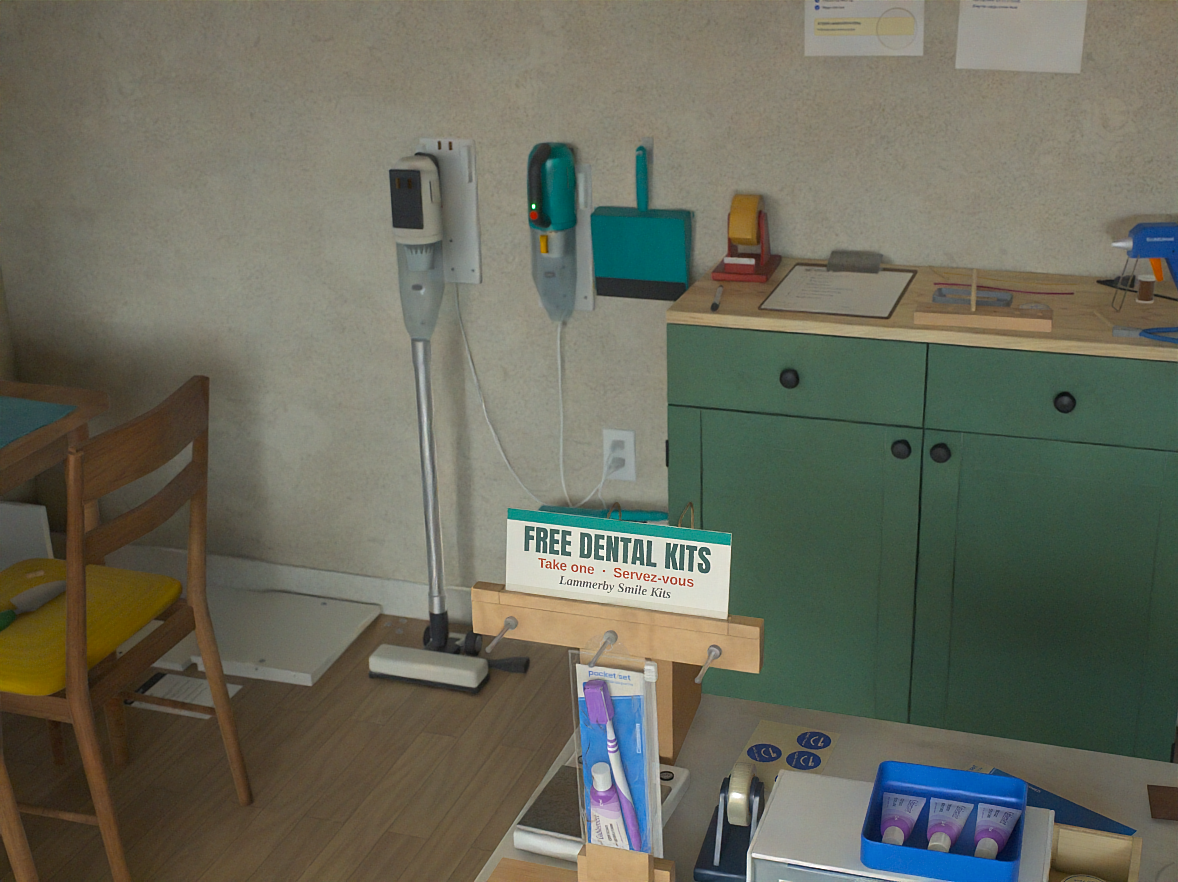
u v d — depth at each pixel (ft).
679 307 9.320
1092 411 8.666
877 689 9.661
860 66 9.802
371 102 10.940
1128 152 9.470
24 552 11.679
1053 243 9.791
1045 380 8.691
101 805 8.658
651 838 4.859
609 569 4.596
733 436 9.401
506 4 10.394
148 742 10.690
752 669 4.507
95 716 11.018
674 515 9.703
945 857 4.219
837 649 9.686
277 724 10.863
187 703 9.859
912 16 9.596
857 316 9.050
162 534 12.817
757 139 10.164
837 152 10.028
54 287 12.331
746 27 9.945
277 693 11.248
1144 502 8.771
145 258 11.970
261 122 11.265
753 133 10.159
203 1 11.089
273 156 11.326
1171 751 9.171
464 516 11.836
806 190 10.174
